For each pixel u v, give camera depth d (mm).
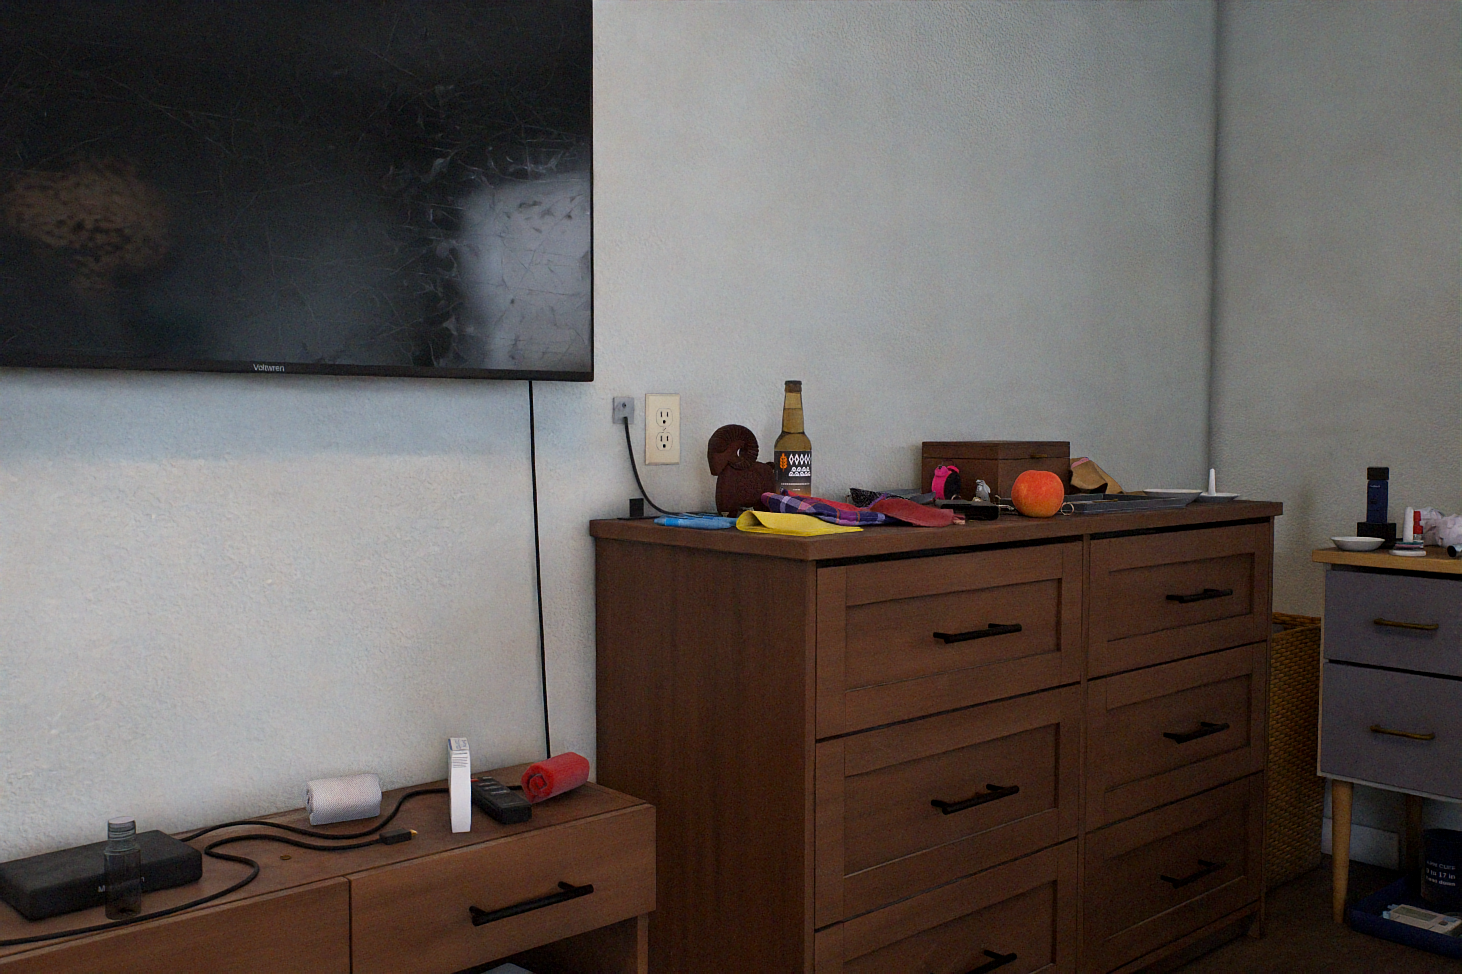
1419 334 2959
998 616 2028
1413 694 2545
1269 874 2888
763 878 1819
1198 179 3252
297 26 1623
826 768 1778
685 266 2189
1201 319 3290
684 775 1938
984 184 2700
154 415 1639
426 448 1888
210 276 1566
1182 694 2401
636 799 1817
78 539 1587
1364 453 3056
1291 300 3171
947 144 2618
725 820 1874
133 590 1631
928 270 2596
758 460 2317
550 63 1866
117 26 1486
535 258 1863
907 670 1892
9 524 1537
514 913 1597
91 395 1590
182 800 1681
